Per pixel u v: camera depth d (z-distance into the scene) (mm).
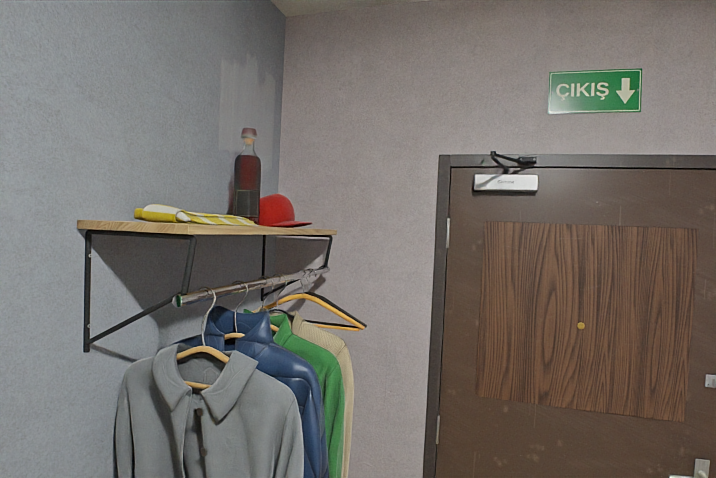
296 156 1780
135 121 1054
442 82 1603
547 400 1504
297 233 1304
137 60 1048
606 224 1446
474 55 1567
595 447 1461
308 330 1222
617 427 1440
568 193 1480
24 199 800
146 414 973
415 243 1640
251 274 1630
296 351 1149
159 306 877
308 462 959
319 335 1211
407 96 1642
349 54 1708
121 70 1003
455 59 1588
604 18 1438
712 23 1342
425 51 1620
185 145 1238
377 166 1680
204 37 1290
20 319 802
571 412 1483
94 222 894
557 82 1481
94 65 931
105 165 976
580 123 1466
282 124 1798
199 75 1279
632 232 1420
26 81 789
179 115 1206
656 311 1401
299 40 1771
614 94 1429
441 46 1602
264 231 1109
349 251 1717
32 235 819
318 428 963
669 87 1383
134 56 1038
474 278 1577
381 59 1670
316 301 1422
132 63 1033
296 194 1782
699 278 1365
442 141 1605
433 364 1612
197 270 1319
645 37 1402
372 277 1691
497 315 1552
